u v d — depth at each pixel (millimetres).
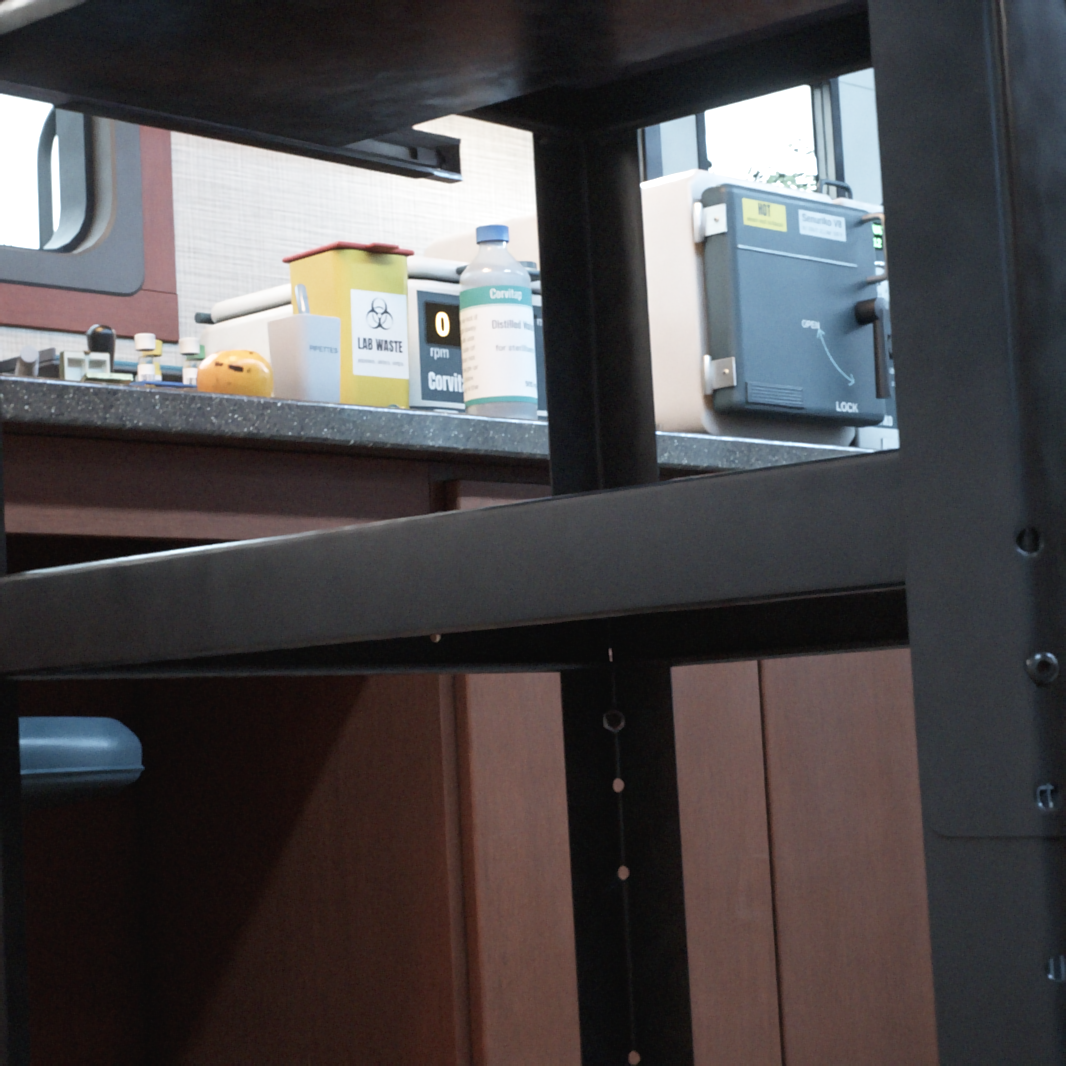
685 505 998
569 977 2438
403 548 1102
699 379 2797
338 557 1129
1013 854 891
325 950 2490
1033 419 897
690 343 2806
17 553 2646
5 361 2589
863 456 943
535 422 2439
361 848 2457
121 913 2690
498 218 3324
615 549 1021
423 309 2604
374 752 2448
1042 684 885
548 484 2493
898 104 934
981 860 900
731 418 2823
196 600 1192
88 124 2902
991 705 897
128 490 2152
